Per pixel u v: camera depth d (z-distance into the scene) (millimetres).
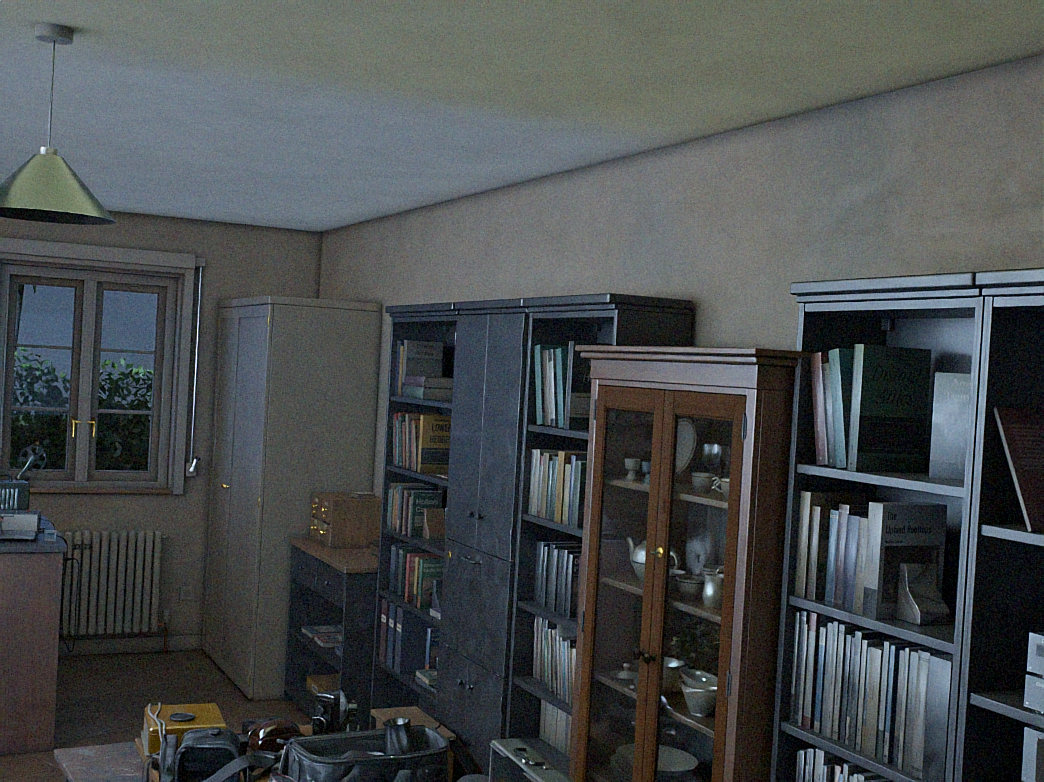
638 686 3558
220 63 3425
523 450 4509
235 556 7007
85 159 5347
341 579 5855
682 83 3352
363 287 7112
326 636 6378
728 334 3923
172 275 7495
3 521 5642
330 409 6704
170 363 7610
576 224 4854
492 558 4657
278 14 2900
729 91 3414
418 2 2739
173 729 4126
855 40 2843
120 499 7420
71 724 6005
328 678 6574
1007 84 2957
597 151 4453
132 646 7475
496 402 4683
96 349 7460
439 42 3069
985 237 2998
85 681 6784
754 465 3130
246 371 6959
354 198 6134
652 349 3487
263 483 6565
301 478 6651
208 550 7590
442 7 2767
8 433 7268
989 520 2606
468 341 4942
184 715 4227
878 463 2991
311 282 7868
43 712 5574
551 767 2883
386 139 4453
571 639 4216
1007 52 2870
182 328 7505
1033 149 2880
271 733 4186
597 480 3817
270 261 7749
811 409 3151
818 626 3096
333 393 6708
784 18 2703
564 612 4283
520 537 4508
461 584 4903
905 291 2793
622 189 4549
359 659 5840
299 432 6635
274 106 3976
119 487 7489
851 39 2836
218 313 7624
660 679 3472
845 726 2984
